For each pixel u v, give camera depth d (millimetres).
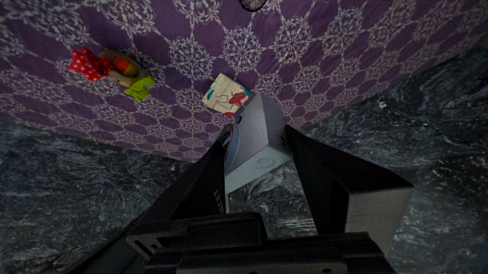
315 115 557
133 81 253
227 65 319
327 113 559
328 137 561
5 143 333
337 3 254
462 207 326
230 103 400
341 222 57
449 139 369
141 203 493
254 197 687
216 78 332
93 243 371
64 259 327
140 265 89
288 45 303
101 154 465
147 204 506
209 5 227
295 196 567
